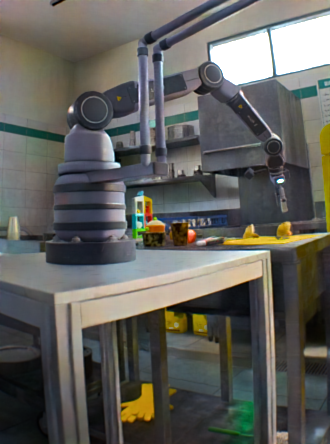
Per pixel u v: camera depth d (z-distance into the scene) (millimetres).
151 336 1120
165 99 1024
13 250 1569
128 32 4399
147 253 1017
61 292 467
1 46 4201
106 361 1126
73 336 463
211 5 687
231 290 1100
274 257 964
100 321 503
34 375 1650
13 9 3722
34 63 4575
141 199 1726
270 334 842
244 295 1075
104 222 813
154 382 1082
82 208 808
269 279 877
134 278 580
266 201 3317
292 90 3432
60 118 4790
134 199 1683
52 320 454
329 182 1579
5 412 1546
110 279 573
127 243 824
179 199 3878
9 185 4000
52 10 3813
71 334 463
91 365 1682
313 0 3461
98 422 1227
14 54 4341
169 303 613
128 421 1236
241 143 2829
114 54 4754
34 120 4440
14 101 4247
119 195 866
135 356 1665
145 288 587
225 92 1107
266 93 2789
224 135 2917
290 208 3189
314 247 1096
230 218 3515
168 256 913
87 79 4943
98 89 4797
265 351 817
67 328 467
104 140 889
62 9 3810
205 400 1401
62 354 444
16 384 1525
